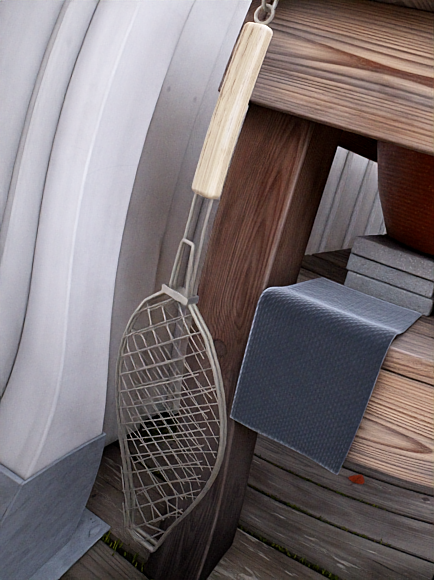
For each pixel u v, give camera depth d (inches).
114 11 18.51
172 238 31.85
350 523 26.99
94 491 21.64
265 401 18.63
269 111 20.95
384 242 27.50
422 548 25.60
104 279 19.60
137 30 18.60
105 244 19.48
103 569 18.57
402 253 25.82
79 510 19.02
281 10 20.33
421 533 27.54
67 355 16.89
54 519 17.83
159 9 19.56
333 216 61.47
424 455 17.38
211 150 16.10
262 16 20.49
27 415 16.56
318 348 18.57
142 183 26.44
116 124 18.91
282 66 19.86
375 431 17.97
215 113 16.27
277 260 20.36
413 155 25.91
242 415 18.64
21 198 16.80
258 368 18.87
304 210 21.85
